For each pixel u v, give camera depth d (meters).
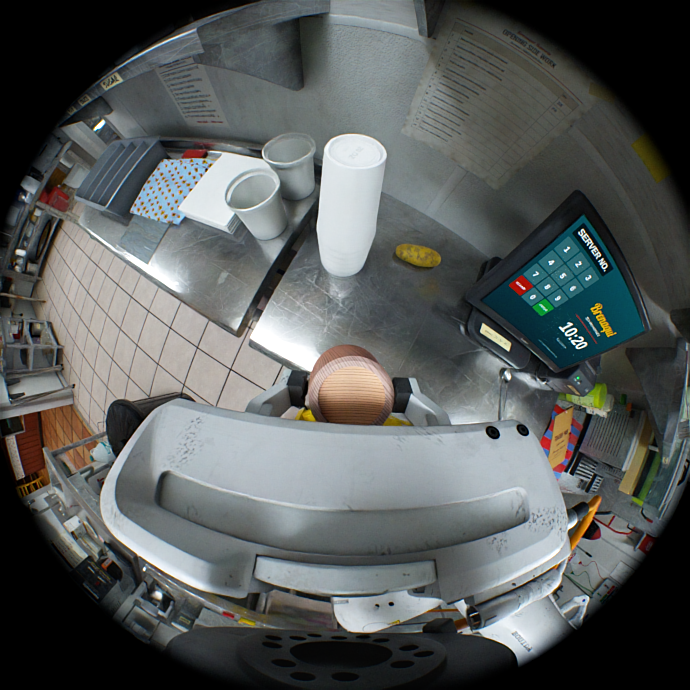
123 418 0.644
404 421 0.428
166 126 0.325
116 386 1.155
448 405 0.432
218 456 0.064
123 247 0.388
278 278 0.998
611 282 0.160
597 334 0.233
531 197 0.247
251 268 0.425
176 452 0.060
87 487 0.428
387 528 0.051
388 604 0.151
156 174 0.371
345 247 0.289
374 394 0.121
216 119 0.316
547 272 0.225
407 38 0.086
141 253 0.396
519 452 0.070
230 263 0.422
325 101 0.244
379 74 0.162
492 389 0.442
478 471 0.066
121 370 1.167
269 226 0.378
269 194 0.374
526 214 0.289
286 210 0.434
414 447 0.077
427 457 0.073
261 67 0.123
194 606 0.347
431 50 0.095
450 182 0.333
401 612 0.139
